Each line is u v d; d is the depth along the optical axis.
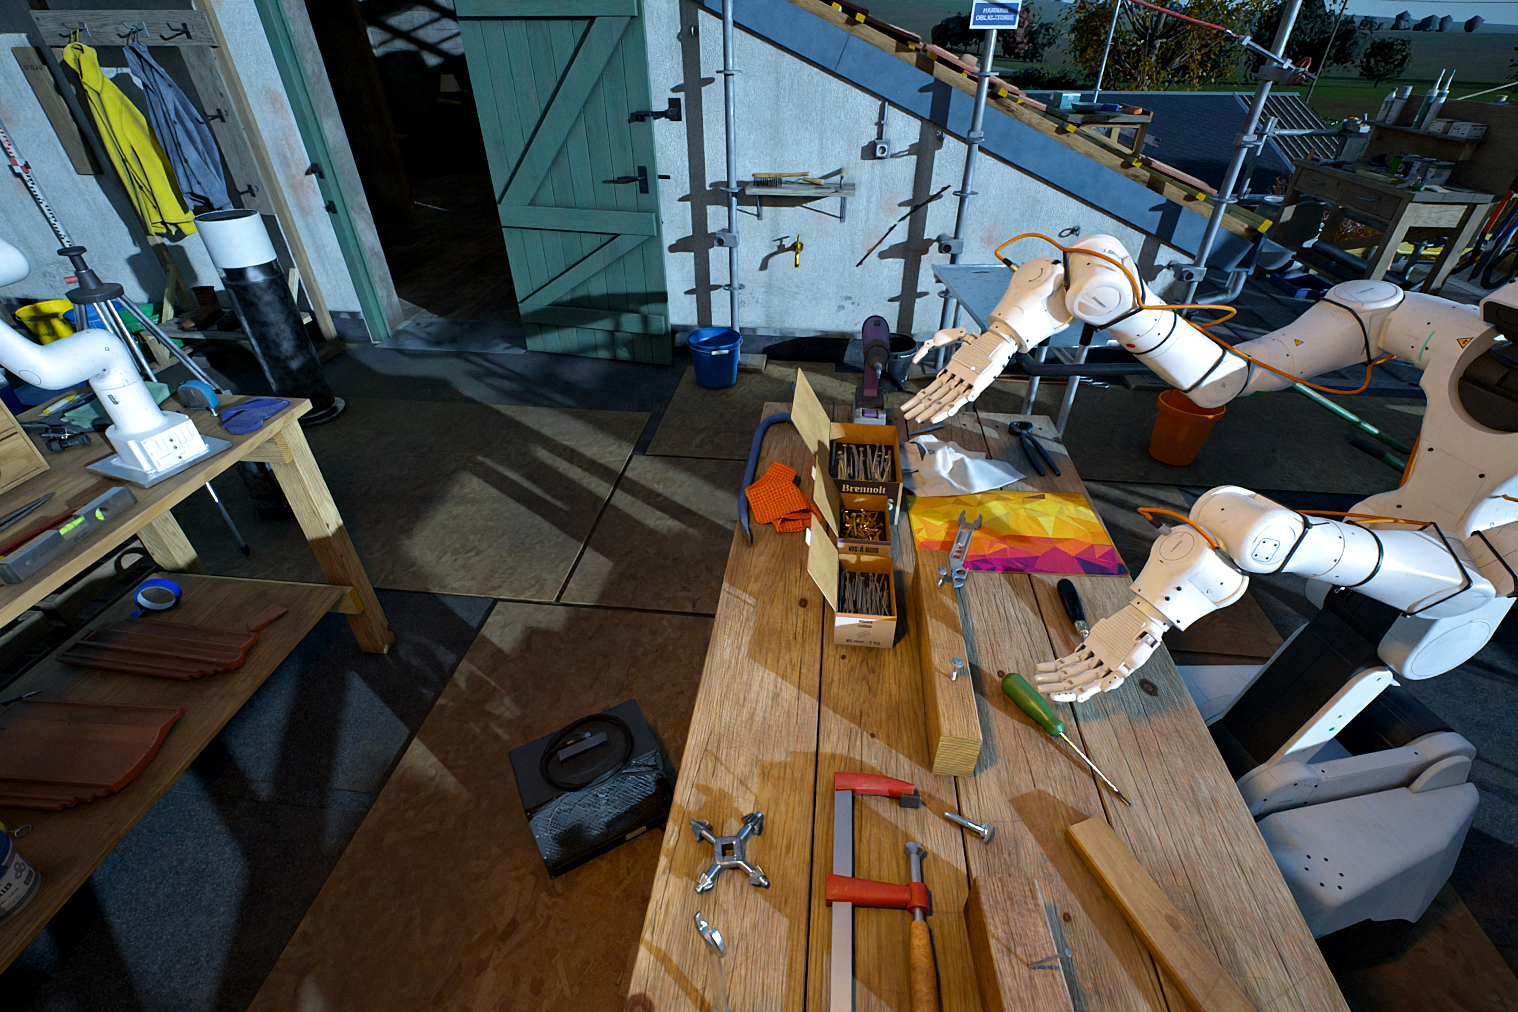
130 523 1.307
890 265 3.665
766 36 3.115
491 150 3.484
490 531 2.650
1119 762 0.878
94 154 3.784
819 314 3.863
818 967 0.687
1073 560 1.209
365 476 2.973
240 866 1.602
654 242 3.545
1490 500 0.961
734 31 3.137
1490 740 1.886
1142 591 0.862
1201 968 0.670
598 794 1.490
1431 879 1.295
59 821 1.373
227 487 2.902
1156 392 3.660
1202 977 0.664
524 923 1.491
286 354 3.184
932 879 0.758
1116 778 0.860
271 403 1.673
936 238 3.561
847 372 3.892
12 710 1.543
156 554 1.993
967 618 1.092
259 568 2.468
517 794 1.742
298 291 4.131
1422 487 1.036
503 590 2.372
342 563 1.929
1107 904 0.736
